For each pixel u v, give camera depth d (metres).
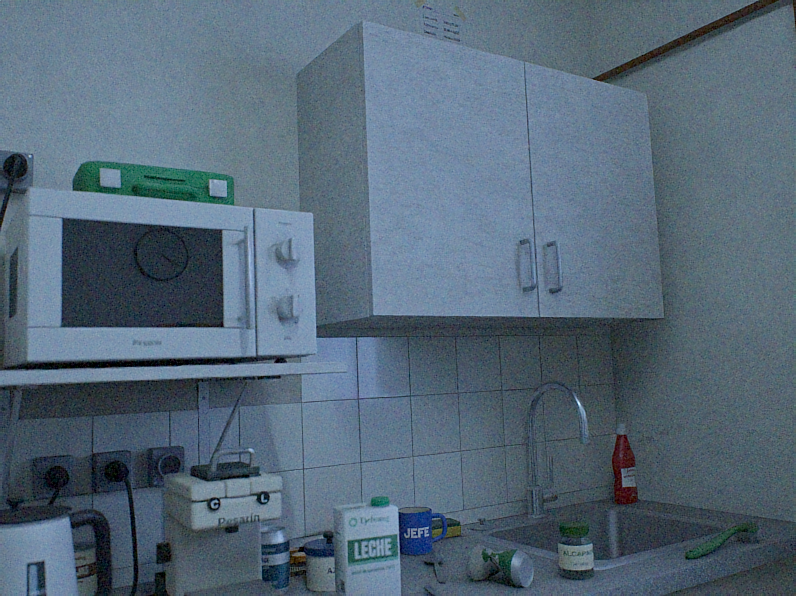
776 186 1.862
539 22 2.282
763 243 1.888
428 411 1.895
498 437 2.010
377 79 1.537
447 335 1.960
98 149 1.528
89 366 1.390
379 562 1.176
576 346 2.208
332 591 1.367
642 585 1.364
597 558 1.985
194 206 1.207
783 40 1.856
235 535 1.267
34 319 1.061
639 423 2.200
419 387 1.888
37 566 1.006
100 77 1.546
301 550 1.622
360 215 1.516
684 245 2.084
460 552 1.623
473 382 1.984
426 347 1.914
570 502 2.132
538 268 1.726
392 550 1.187
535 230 1.734
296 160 1.774
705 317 2.023
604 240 1.859
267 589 1.203
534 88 1.784
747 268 1.923
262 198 1.715
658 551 1.546
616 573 1.410
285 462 1.670
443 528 1.657
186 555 1.224
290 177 1.760
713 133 2.015
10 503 1.041
